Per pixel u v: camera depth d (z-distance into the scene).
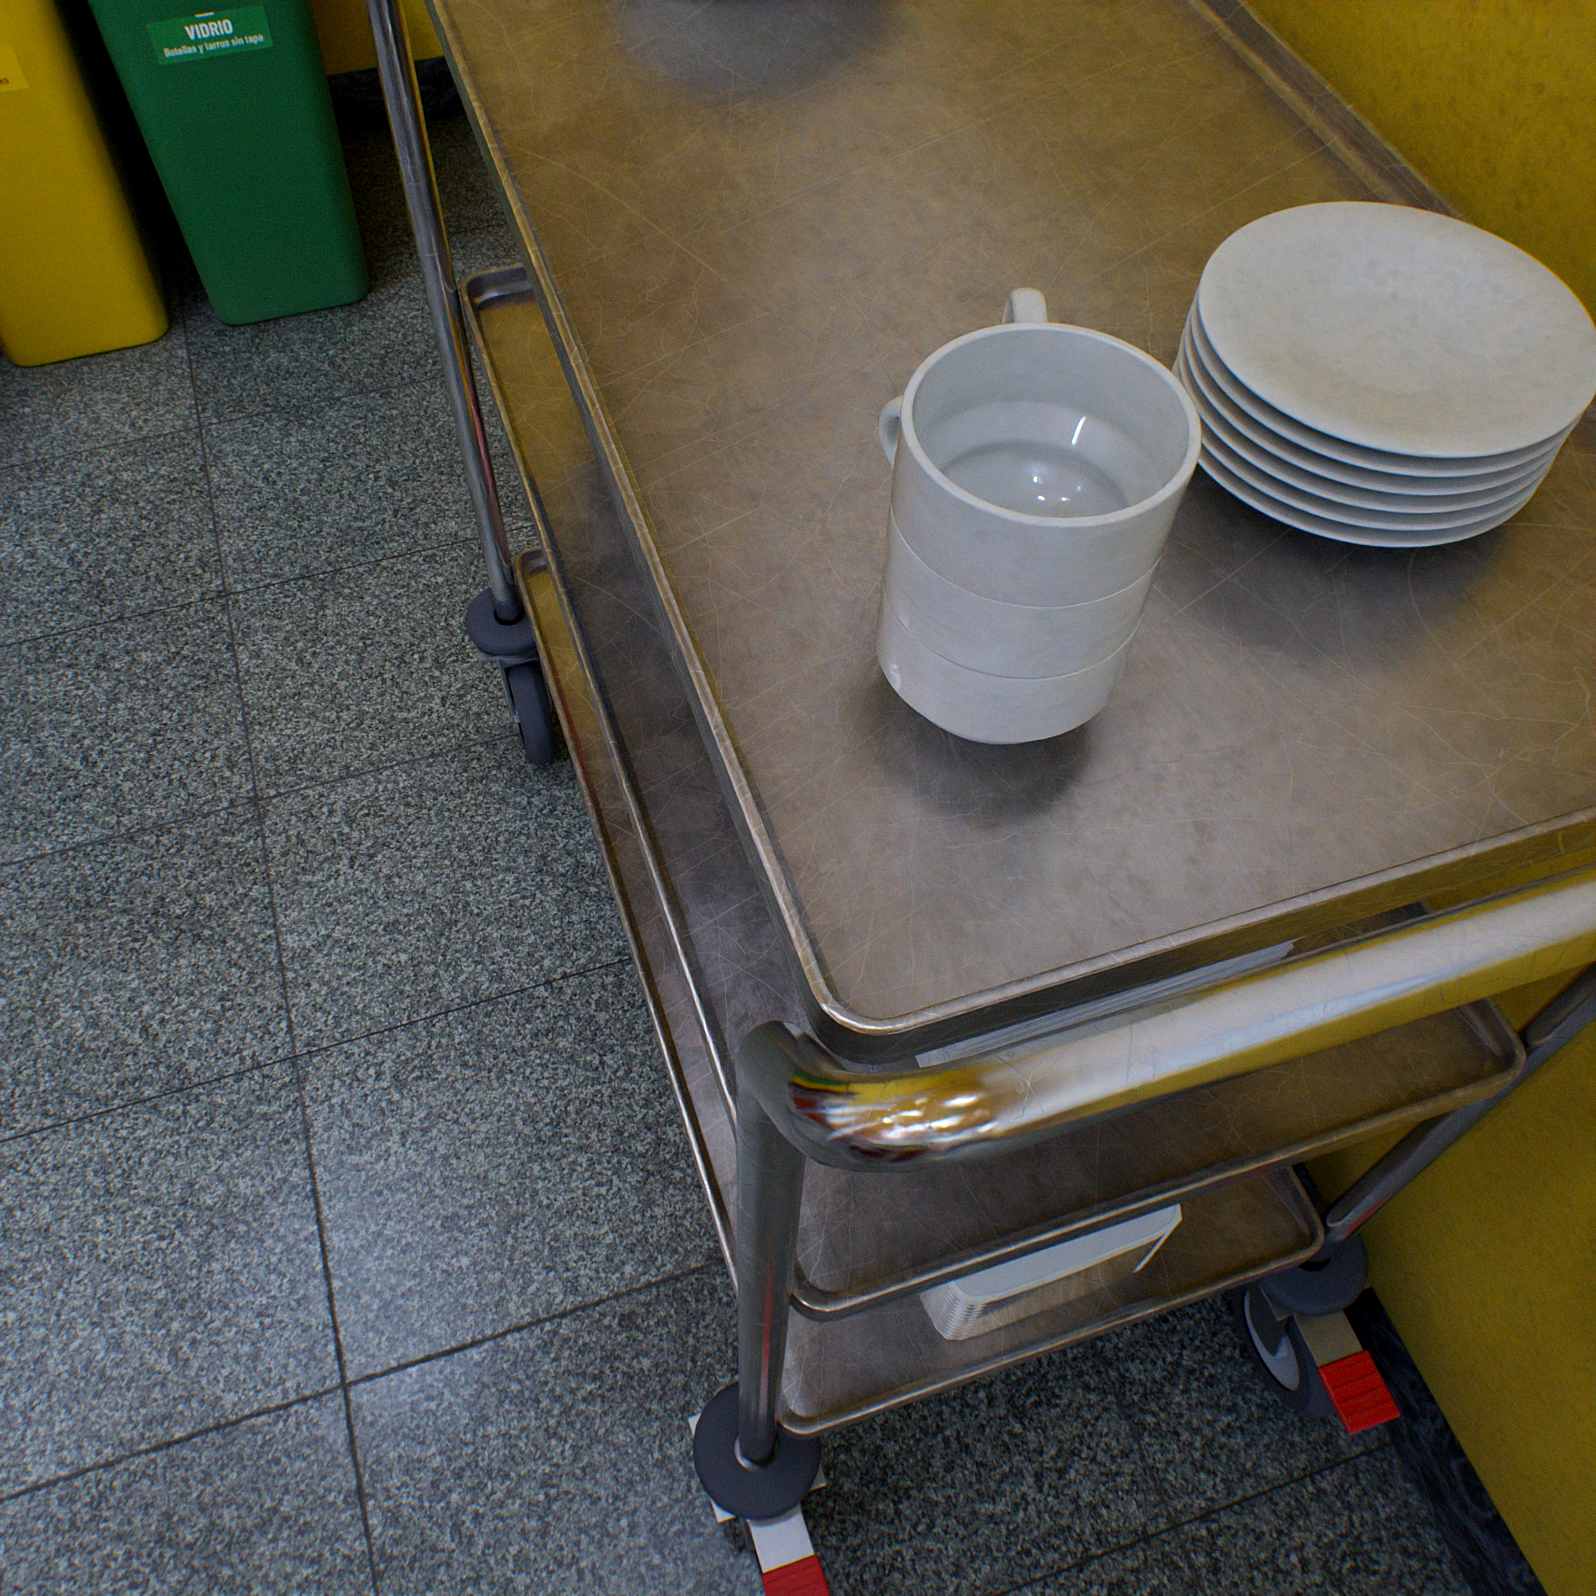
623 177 0.700
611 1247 1.253
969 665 0.445
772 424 0.599
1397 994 0.370
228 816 1.513
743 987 0.797
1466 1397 1.048
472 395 1.204
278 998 1.392
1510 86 0.710
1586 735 0.504
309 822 1.508
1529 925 0.378
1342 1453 1.158
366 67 2.173
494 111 0.733
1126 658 0.468
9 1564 1.115
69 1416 1.175
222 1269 1.244
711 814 0.864
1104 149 0.712
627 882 1.202
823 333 0.632
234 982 1.402
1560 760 0.498
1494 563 0.552
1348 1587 1.104
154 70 1.663
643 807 0.866
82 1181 1.288
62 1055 1.358
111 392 1.899
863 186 0.695
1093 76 0.750
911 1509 1.135
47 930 1.436
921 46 0.768
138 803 1.523
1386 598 0.541
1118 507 0.453
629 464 0.585
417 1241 1.257
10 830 1.504
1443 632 0.532
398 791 1.531
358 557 1.727
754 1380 0.773
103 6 1.595
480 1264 1.246
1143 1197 0.712
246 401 1.888
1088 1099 0.355
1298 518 0.541
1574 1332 0.910
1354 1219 0.985
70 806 1.521
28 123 1.666
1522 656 0.525
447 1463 1.155
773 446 0.591
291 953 1.420
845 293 0.648
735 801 0.476
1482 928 0.378
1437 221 0.573
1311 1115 0.755
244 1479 1.148
